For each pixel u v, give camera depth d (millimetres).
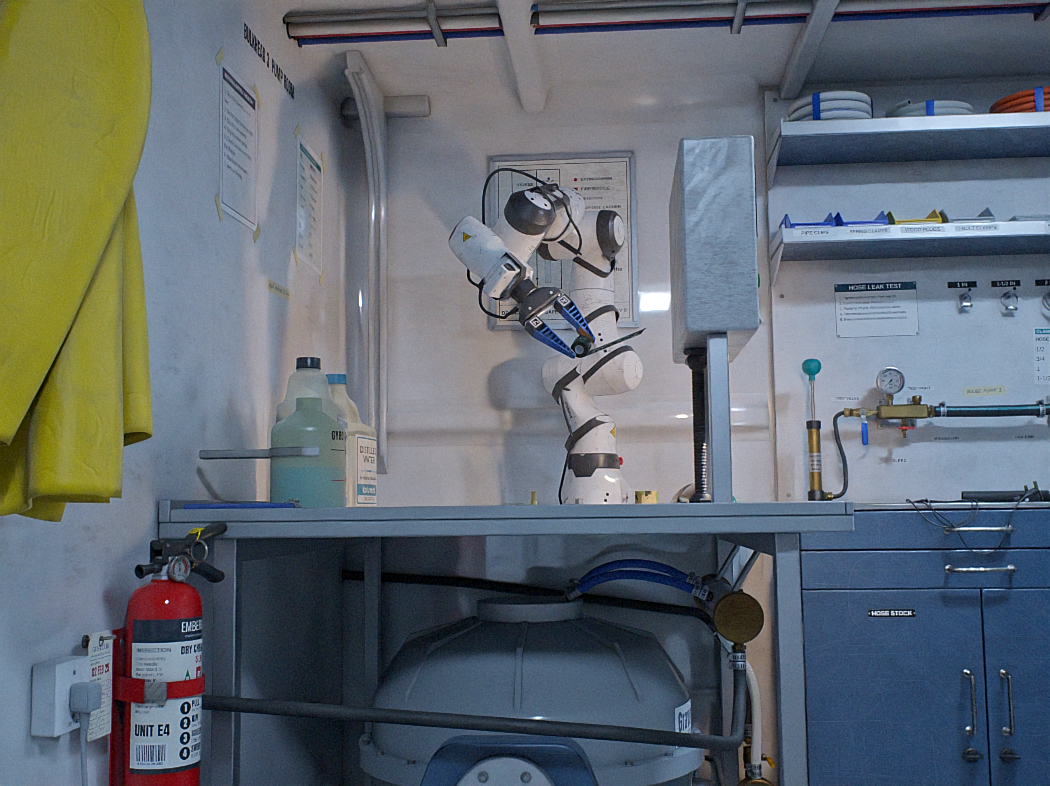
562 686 2006
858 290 2875
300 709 1721
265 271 2327
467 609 2894
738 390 2894
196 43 1966
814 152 2813
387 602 2912
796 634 1712
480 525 1712
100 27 1217
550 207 2319
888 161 2894
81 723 1402
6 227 1129
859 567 2504
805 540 2519
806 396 2861
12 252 1129
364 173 3026
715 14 2452
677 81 2915
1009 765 2440
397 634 2902
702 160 1749
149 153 1757
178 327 1860
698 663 2837
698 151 1751
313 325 2687
